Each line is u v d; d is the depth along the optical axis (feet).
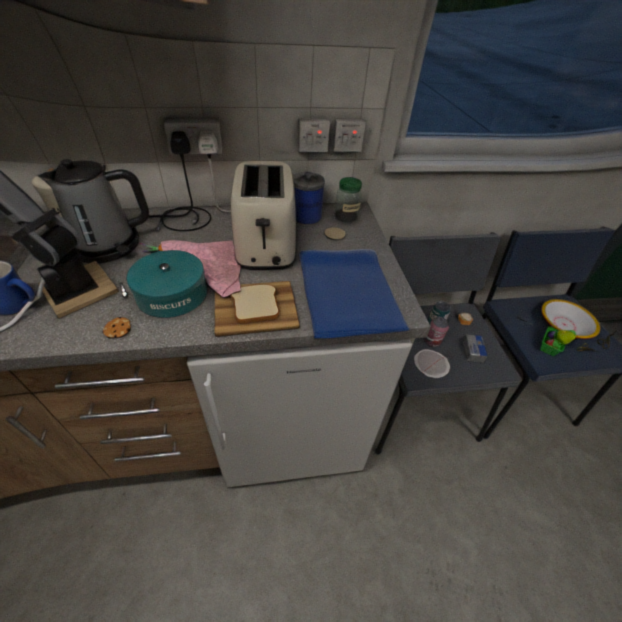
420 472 4.978
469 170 3.959
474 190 4.283
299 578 4.060
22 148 3.280
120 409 3.243
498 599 4.071
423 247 4.391
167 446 3.856
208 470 4.855
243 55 2.998
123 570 4.053
